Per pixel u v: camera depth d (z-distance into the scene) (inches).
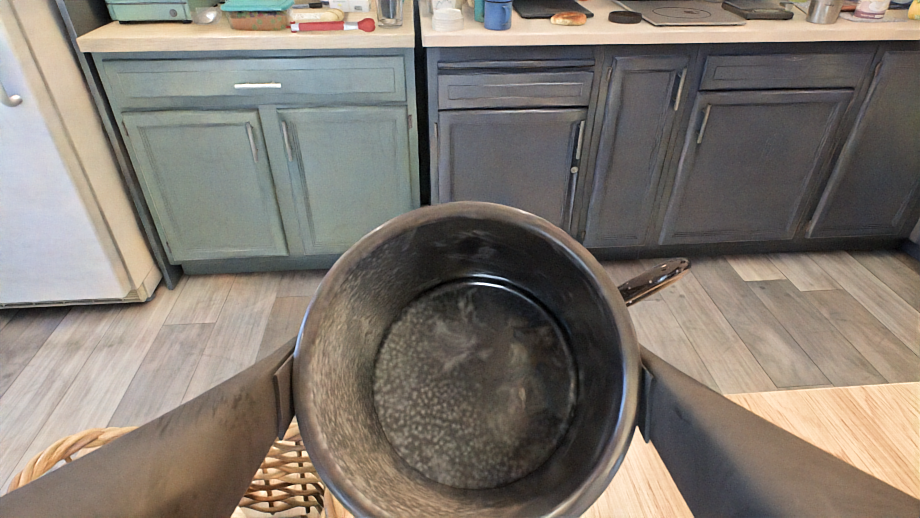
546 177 73.53
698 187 76.56
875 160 76.54
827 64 67.49
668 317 75.56
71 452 12.51
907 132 74.40
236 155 69.28
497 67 64.27
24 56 54.02
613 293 5.16
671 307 77.38
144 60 61.74
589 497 4.69
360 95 65.99
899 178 78.66
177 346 70.20
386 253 5.80
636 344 5.03
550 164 72.46
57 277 67.74
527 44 62.32
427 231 5.75
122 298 74.97
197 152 68.61
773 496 3.15
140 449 3.50
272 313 75.72
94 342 70.74
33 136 57.50
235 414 4.14
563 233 5.36
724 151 73.62
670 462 4.43
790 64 67.13
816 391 17.65
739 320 75.14
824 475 3.25
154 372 66.44
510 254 6.50
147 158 68.10
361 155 70.76
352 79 64.73
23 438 58.46
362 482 5.18
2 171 59.38
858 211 81.44
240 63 62.70
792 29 64.21
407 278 7.01
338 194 73.71
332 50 63.42
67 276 67.78
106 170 67.21
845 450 15.80
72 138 60.92
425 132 93.91
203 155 68.90
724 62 66.26
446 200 73.80
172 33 61.14
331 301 5.40
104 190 66.60
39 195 61.34
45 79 57.07
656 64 65.57
